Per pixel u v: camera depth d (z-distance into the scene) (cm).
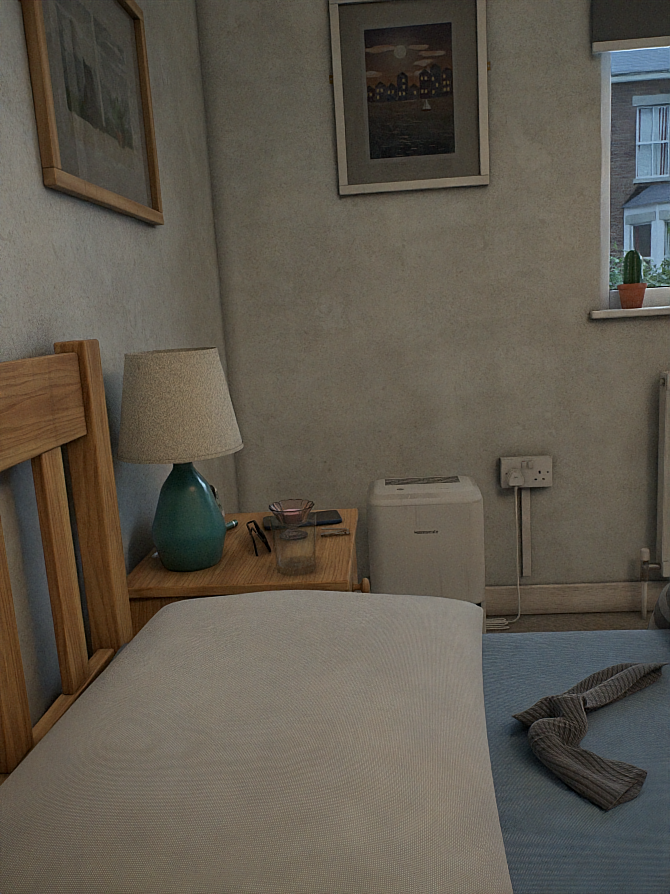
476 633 87.7
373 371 216.5
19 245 96.1
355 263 211.1
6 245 92.8
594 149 201.3
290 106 204.4
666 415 205.3
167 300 161.3
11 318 93.1
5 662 78.2
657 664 87.5
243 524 148.5
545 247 206.9
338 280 212.3
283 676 70.6
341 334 215.1
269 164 207.6
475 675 76.6
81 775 57.3
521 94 199.9
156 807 52.9
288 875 47.0
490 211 206.1
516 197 204.9
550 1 195.2
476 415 216.9
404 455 220.6
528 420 216.2
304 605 87.6
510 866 61.2
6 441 79.6
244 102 204.9
